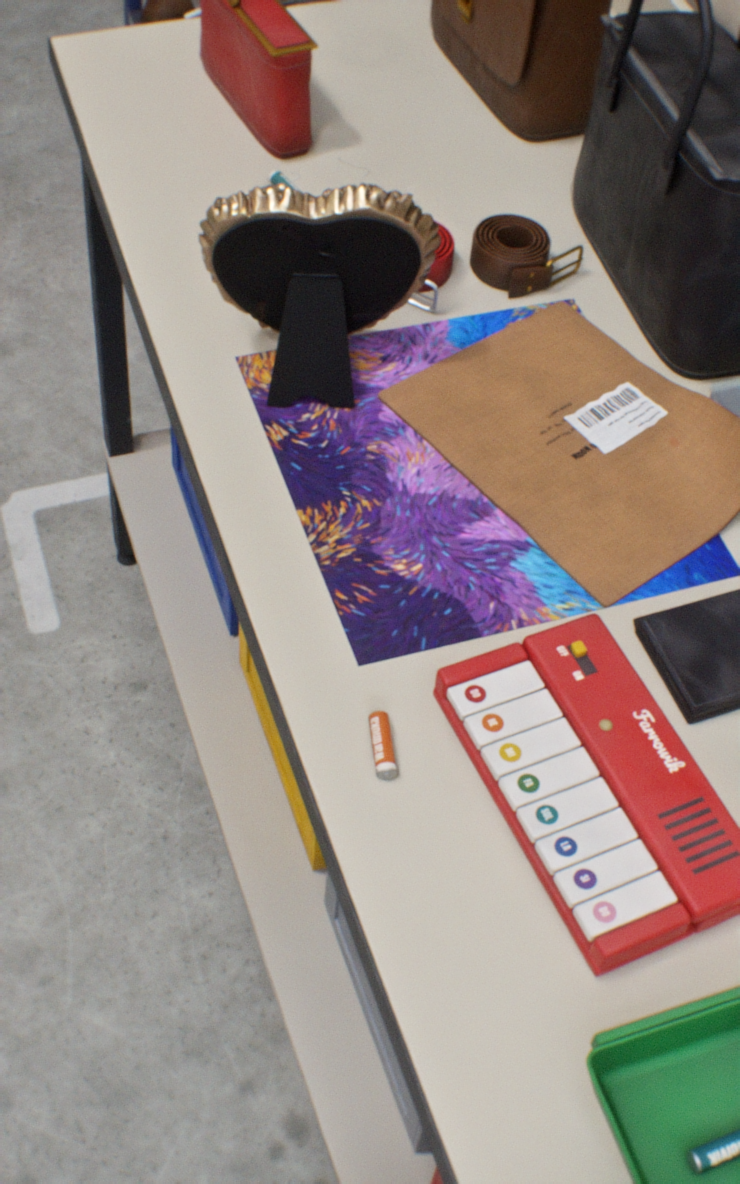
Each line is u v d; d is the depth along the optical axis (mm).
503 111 1536
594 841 987
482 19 1495
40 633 2164
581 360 1319
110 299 1862
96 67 1573
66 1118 1722
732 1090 912
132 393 2482
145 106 1531
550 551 1179
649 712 1046
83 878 1925
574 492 1215
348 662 1105
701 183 1193
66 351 2536
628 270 1351
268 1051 1797
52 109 2987
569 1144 889
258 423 1250
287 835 1724
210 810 2004
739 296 1256
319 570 1157
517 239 1399
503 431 1258
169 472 2061
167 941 1879
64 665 2132
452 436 1247
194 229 1405
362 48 1629
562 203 1472
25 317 2583
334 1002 1599
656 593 1165
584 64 1479
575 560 1176
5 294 2618
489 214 1451
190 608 1918
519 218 1394
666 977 964
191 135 1502
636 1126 894
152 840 1968
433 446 1242
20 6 3242
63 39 1607
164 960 1863
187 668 1860
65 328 2572
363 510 1197
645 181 1281
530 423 1266
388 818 1025
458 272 1392
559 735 1038
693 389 1316
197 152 1484
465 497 1213
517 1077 914
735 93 1251
